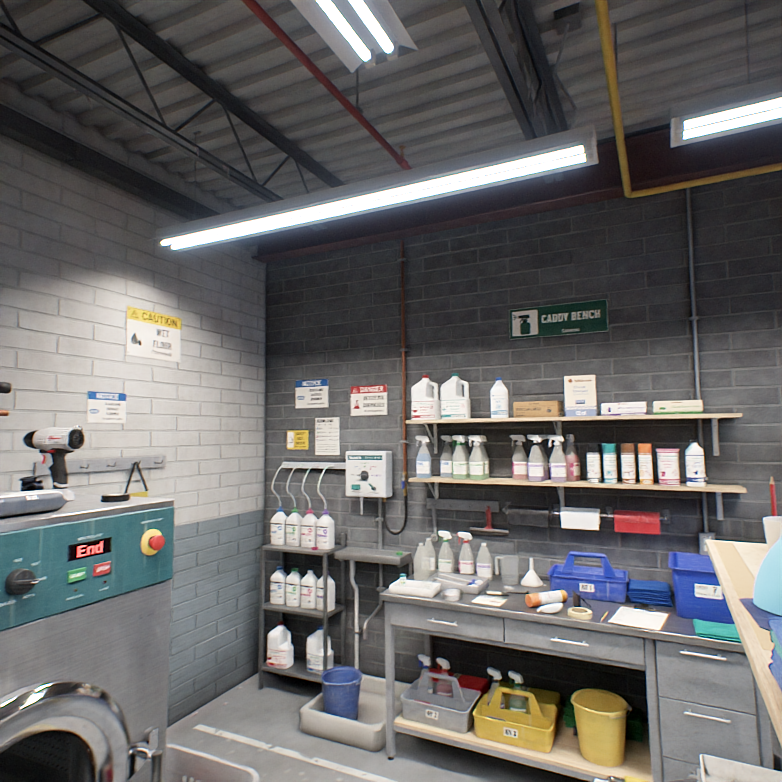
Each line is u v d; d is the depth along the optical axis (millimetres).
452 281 3859
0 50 2630
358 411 4112
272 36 2528
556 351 3514
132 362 3394
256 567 4327
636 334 3318
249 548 4262
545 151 2337
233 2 2290
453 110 3105
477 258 3790
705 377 3147
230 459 4121
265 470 4459
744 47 2655
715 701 2476
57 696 1313
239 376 4243
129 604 1545
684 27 2499
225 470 4065
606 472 3144
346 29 1576
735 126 2101
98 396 3179
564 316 3502
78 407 3072
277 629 4038
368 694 3854
